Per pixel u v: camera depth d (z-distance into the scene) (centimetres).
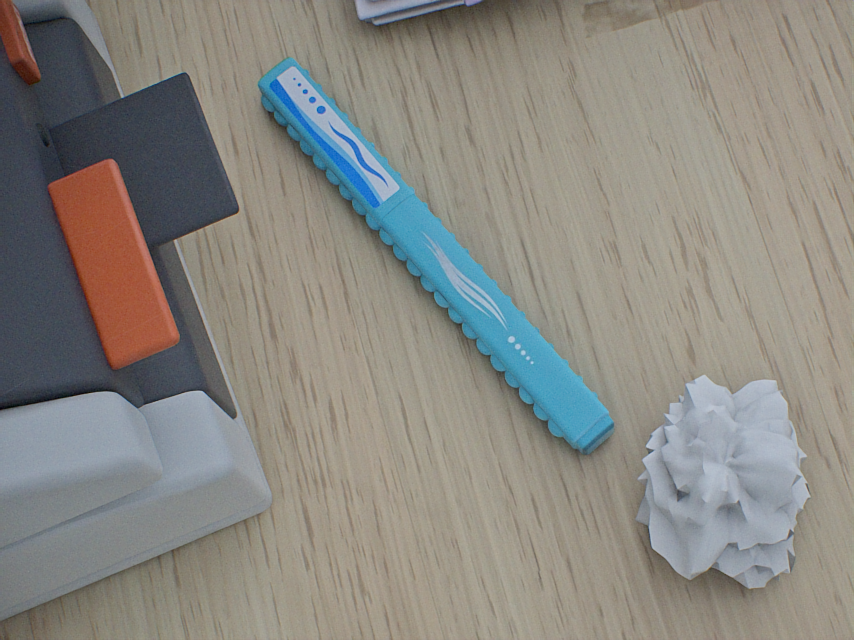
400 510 49.0
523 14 52.2
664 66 51.5
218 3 53.0
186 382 44.6
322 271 50.7
